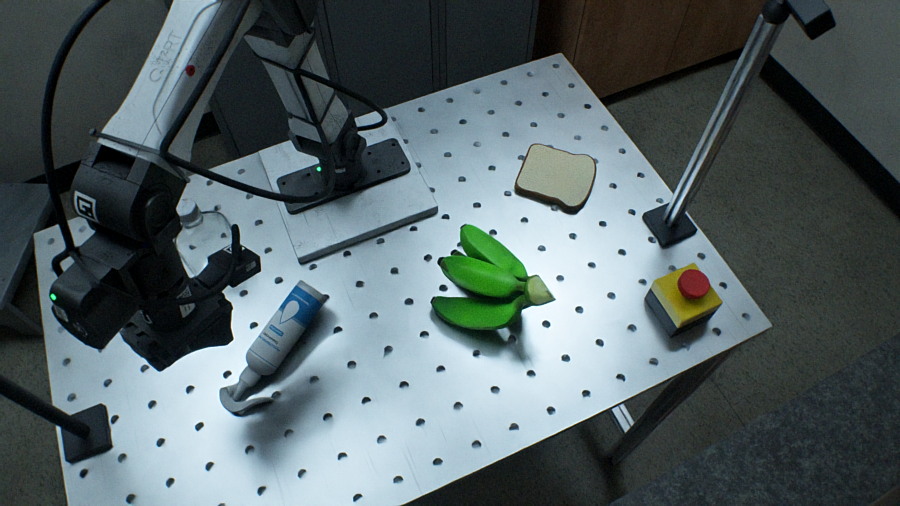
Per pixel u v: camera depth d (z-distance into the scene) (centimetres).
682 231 92.2
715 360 94.7
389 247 92.4
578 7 179.5
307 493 74.6
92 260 52.0
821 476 68.6
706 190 202.2
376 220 92.8
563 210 95.6
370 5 148.3
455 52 173.6
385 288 88.9
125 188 49.7
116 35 170.2
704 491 68.1
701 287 79.9
